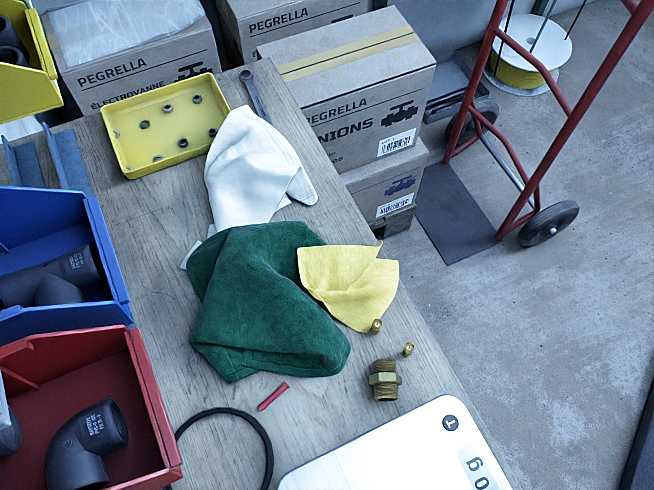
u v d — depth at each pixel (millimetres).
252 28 1233
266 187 694
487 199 1787
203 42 1208
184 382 601
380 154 1338
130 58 1155
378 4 1694
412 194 1540
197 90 801
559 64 1904
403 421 567
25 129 1079
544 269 1669
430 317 1590
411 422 567
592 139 1912
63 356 350
